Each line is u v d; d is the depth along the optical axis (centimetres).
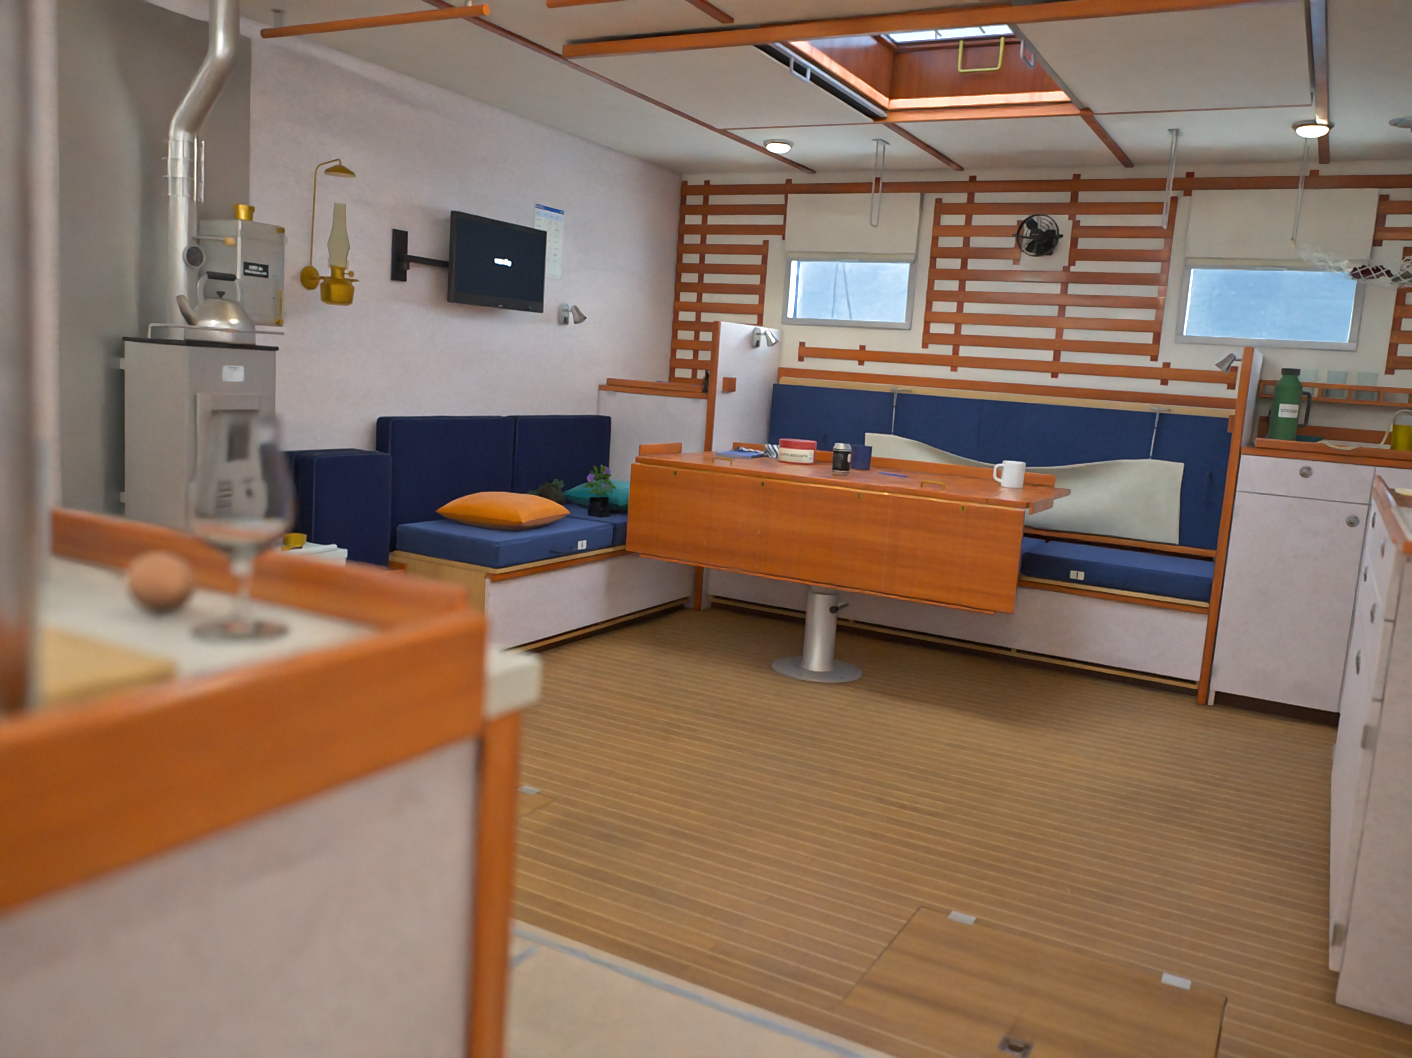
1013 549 367.3
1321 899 258.7
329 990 65.8
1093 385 487.8
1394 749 205.4
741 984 206.0
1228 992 215.1
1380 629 208.3
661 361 579.9
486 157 445.9
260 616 83.5
